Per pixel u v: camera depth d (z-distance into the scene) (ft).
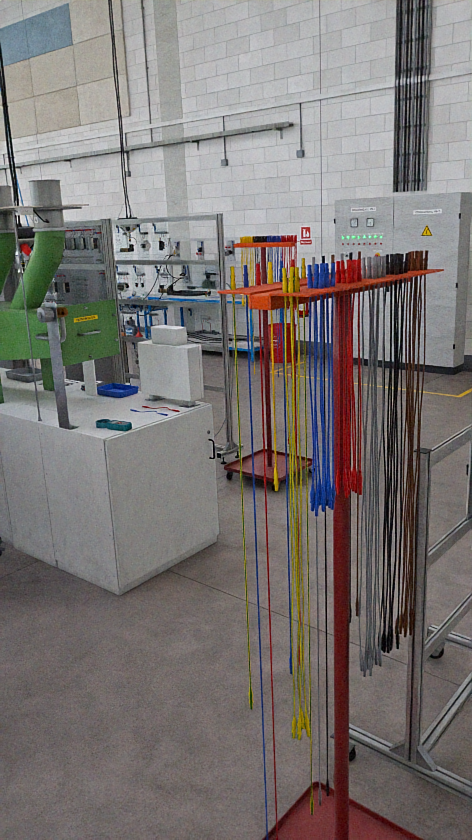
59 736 8.584
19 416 12.559
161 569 12.513
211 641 10.391
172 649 10.238
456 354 26.452
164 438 11.980
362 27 26.554
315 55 28.069
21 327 12.594
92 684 9.534
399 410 22.184
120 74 34.968
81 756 8.242
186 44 32.043
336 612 5.422
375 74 26.668
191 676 9.608
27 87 39.799
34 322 12.295
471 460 7.419
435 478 16.370
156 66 33.493
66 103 38.023
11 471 13.090
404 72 25.897
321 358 4.301
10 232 13.058
